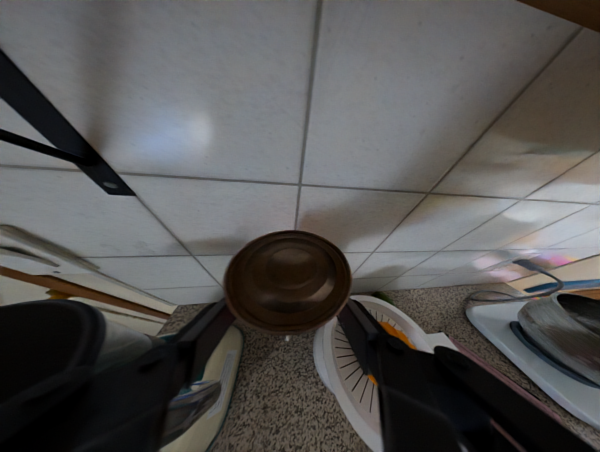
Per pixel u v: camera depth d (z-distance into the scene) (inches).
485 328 13.02
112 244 6.08
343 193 5.24
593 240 11.28
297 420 8.14
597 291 38.79
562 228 9.15
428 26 2.56
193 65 2.63
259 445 7.35
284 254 3.41
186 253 7.12
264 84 2.91
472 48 2.82
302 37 2.51
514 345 11.90
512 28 2.67
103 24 2.23
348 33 2.53
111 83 2.70
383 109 3.43
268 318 2.21
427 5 2.39
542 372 10.42
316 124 3.52
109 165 3.76
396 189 5.34
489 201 6.41
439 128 3.88
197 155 3.79
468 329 13.73
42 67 2.48
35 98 2.72
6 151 3.32
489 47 2.83
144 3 2.14
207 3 2.19
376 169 4.63
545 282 24.03
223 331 2.68
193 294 11.53
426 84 3.16
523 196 6.38
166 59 2.55
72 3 2.08
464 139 4.17
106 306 13.84
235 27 2.37
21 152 3.36
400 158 4.42
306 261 3.30
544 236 9.80
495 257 12.00
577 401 9.20
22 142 2.66
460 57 2.89
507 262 13.13
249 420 8.00
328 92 3.10
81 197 4.35
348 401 5.34
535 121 3.99
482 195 6.06
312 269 3.12
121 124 3.16
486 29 2.65
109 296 10.23
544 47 2.91
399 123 3.69
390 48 2.71
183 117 3.17
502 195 6.19
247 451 7.17
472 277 16.23
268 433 7.68
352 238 7.59
